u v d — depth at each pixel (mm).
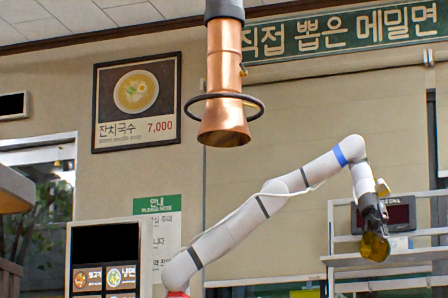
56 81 6849
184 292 3958
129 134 6589
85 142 6690
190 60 6570
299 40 6353
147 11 6536
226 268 6181
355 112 6126
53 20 6653
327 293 5880
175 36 6637
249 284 6103
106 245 6198
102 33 6771
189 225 6350
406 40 6138
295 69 6266
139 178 6518
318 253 6022
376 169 6015
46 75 6883
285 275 6058
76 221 6302
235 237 3916
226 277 6169
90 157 6657
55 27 6747
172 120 6514
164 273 3905
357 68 6141
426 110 6095
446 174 5864
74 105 6770
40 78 6893
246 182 6251
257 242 6152
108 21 6667
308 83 6257
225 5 3716
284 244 6098
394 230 5765
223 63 3684
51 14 6577
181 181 6425
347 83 6179
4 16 6596
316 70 6213
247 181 6250
